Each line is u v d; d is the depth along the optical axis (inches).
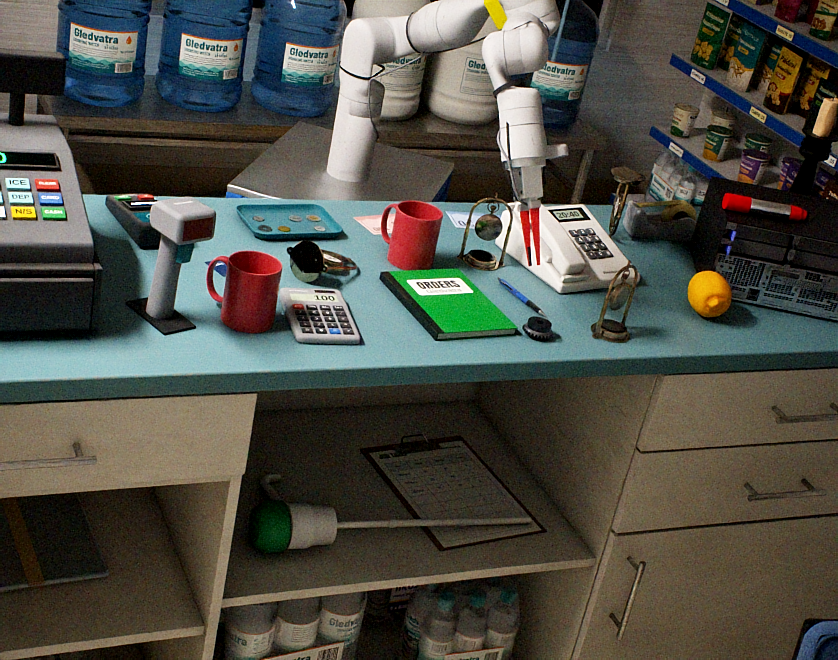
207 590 85.15
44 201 75.44
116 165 179.69
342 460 101.39
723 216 96.12
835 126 172.23
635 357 87.09
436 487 100.32
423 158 120.95
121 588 87.34
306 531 89.26
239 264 80.97
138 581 88.23
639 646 101.63
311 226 94.96
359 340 81.24
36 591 85.68
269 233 91.42
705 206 102.40
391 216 99.61
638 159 212.19
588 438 97.31
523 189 85.39
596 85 202.47
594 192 211.96
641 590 98.60
